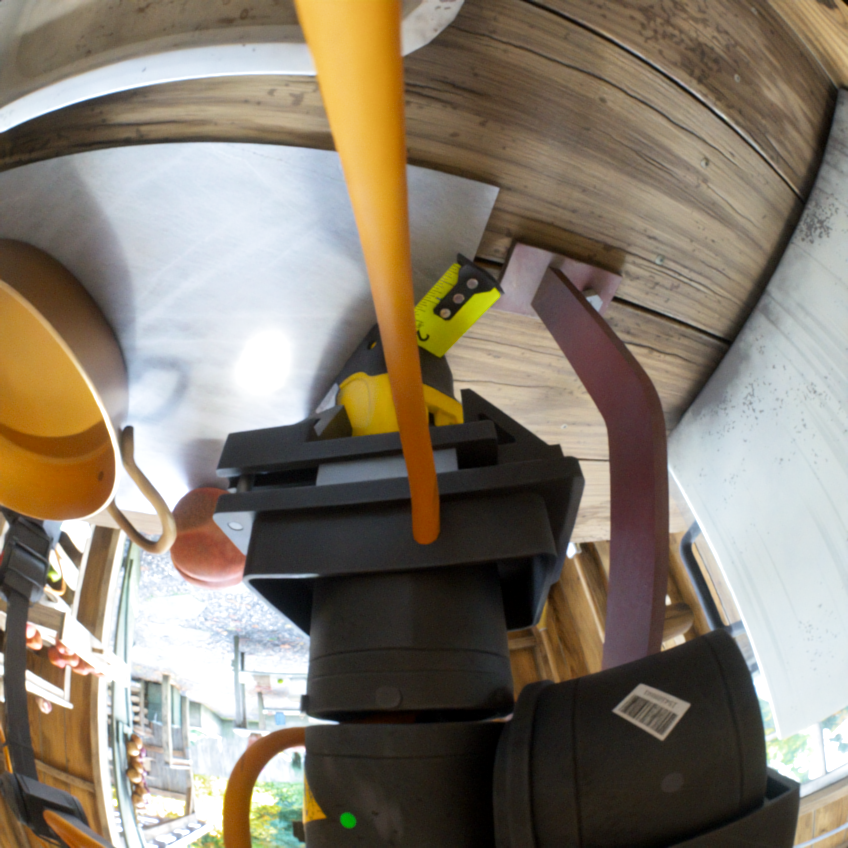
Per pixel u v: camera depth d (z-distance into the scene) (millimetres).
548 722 66
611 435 156
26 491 211
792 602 177
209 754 6337
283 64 85
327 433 152
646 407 139
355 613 98
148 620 2614
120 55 86
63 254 148
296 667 3754
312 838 62
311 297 202
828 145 127
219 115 131
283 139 147
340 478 121
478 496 111
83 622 1189
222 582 259
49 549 455
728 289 235
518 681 1581
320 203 169
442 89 141
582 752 56
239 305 197
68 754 755
